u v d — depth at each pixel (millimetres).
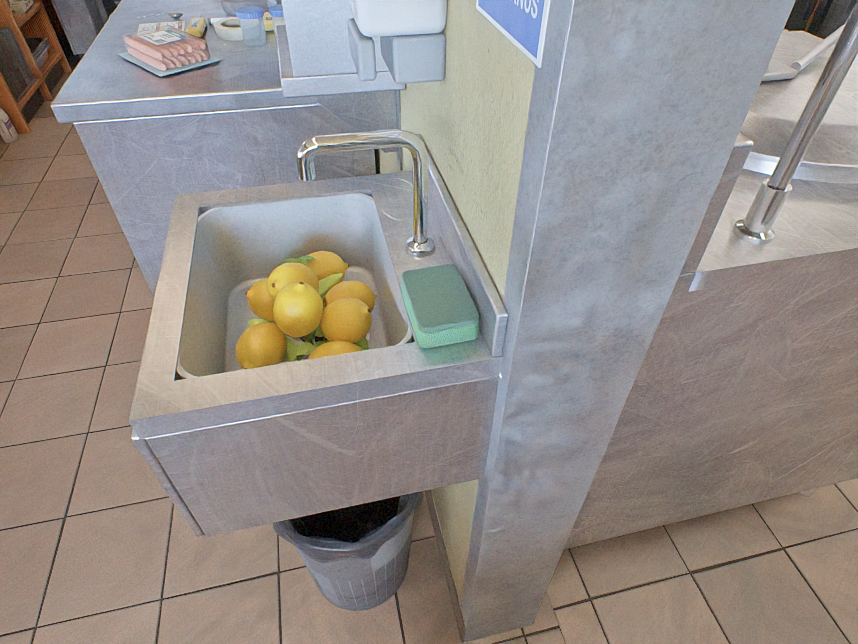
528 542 848
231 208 758
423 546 1293
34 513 1337
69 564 1249
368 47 573
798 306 725
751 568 1269
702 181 425
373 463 630
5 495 1369
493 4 428
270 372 531
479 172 542
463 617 1094
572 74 340
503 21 413
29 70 2998
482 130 512
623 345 550
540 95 372
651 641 1153
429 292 574
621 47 335
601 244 446
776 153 784
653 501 1075
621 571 1258
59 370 1671
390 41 584
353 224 817
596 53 334
